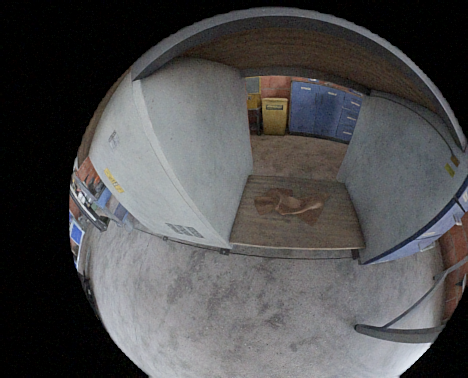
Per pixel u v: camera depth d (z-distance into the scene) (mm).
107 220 687
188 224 397
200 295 500
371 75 128
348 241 531
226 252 656
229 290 536
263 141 1524
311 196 699
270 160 1212
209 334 370
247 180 778
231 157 490
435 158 109
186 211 318
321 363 265
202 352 282
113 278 332
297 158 1247
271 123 1496
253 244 529
